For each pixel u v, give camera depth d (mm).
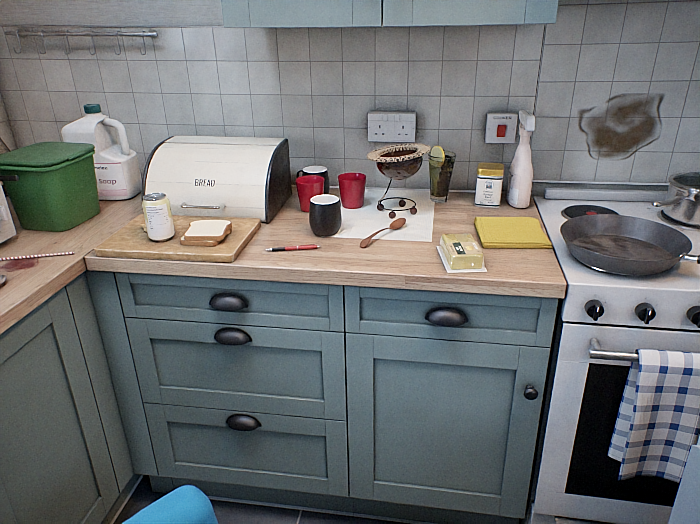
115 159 1737
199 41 1744
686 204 1497
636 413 1252
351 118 1770
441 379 1436
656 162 1684
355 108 1755
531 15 1291
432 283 1289
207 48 1749
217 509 1815
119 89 1851
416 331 1377
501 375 1402
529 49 1607
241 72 1763
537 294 1259
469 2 1300
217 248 1388
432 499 1609
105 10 1758
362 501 1748
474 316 1342
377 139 1748
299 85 1752
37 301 1262
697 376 1204
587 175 1731
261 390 1547
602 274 1279
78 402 1464
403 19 1336
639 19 1535
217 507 1822
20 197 1528
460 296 1316
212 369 1542
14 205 1548
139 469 1749
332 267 1330
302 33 1685
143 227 1503
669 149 1663
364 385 1473
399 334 1389
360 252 1404
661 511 1468
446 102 1704
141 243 1424
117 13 1756
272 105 1792
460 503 1598
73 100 1894
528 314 1317
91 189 1636
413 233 1507
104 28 1774
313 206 1466
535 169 1748
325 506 1784
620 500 1474
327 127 1794
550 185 1770
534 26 1580
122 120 1896
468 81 1668
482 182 1651
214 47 1744
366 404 1499
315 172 1710
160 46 1770
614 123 1656
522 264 1326
